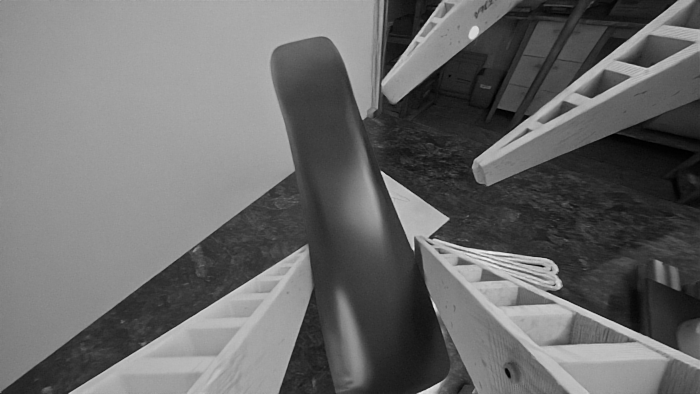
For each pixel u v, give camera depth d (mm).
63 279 319
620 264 396
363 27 572
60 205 284
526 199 504
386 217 85
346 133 94
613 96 56
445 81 2816
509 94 2106
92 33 244
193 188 410
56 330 339
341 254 81
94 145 284
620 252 411
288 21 411
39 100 236
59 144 261
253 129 454
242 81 394
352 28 544
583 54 1670
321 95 103
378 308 79
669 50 54
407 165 601
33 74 226
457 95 2774
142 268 401
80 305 350
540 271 367
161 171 357
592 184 524
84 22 237
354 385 80
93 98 266
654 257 401
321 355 330
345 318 80
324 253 83
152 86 303
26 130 238
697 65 51
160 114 324
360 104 717
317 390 304
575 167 1870
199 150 389
